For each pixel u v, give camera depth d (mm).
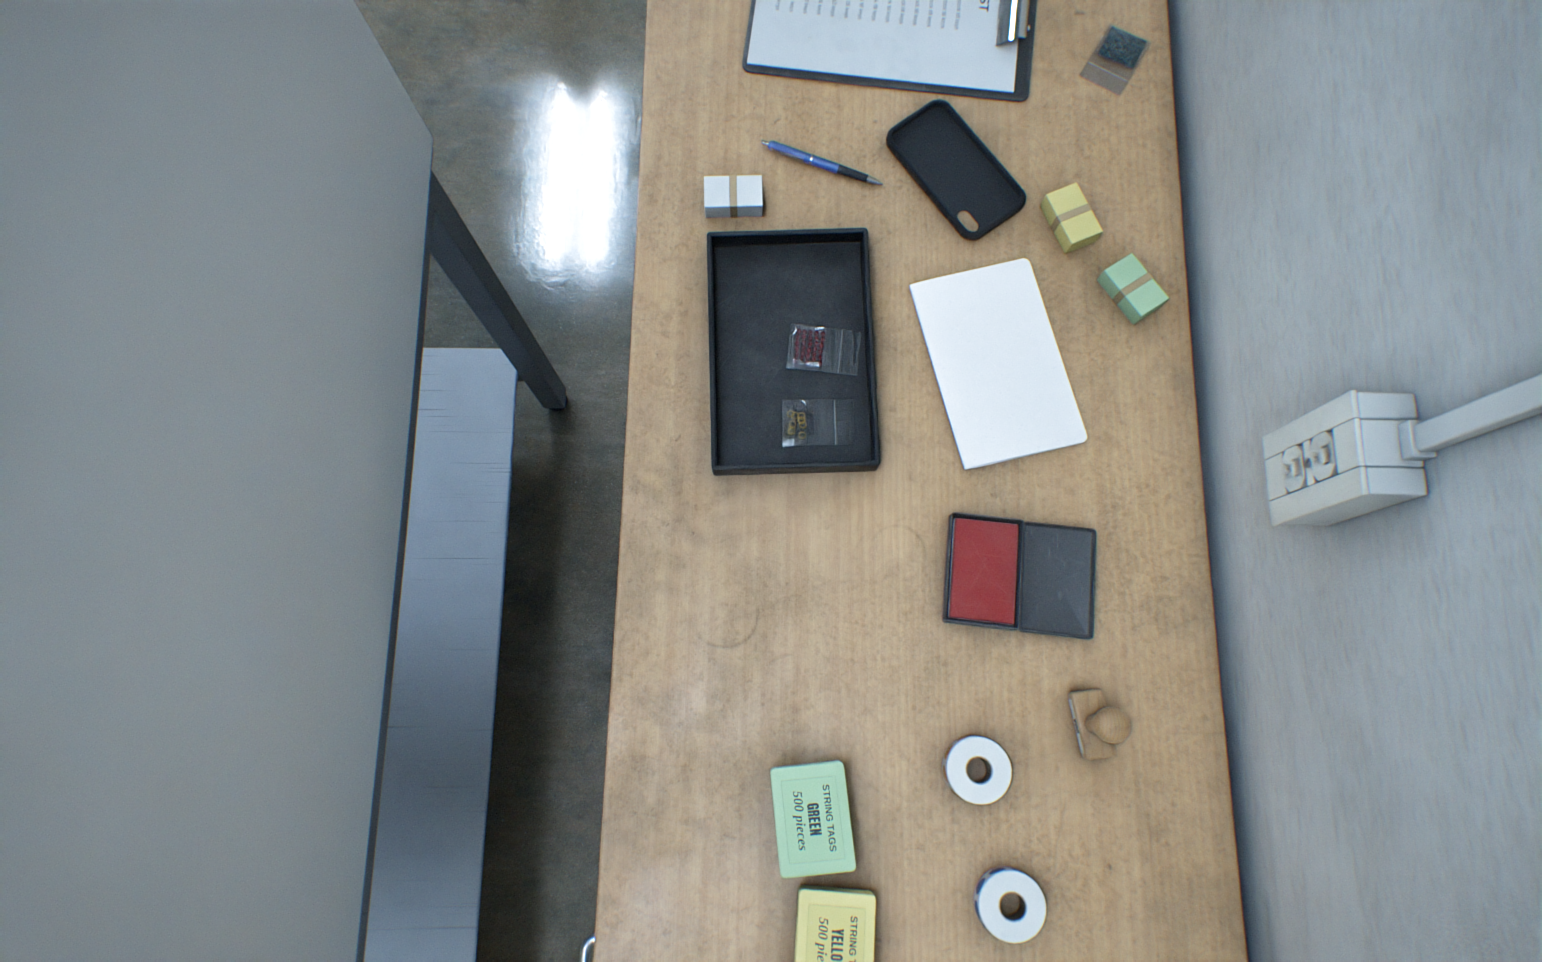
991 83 1085
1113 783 922
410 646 1568
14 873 491
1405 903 701
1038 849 909
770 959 887
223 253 663
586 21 2097
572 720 1768
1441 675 665
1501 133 629
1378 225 742
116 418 555
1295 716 838
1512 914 612
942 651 949
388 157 953
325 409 815
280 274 740
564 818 1731
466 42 2084
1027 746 929
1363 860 746
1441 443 652
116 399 555
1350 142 781
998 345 1013
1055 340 1017
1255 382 915
